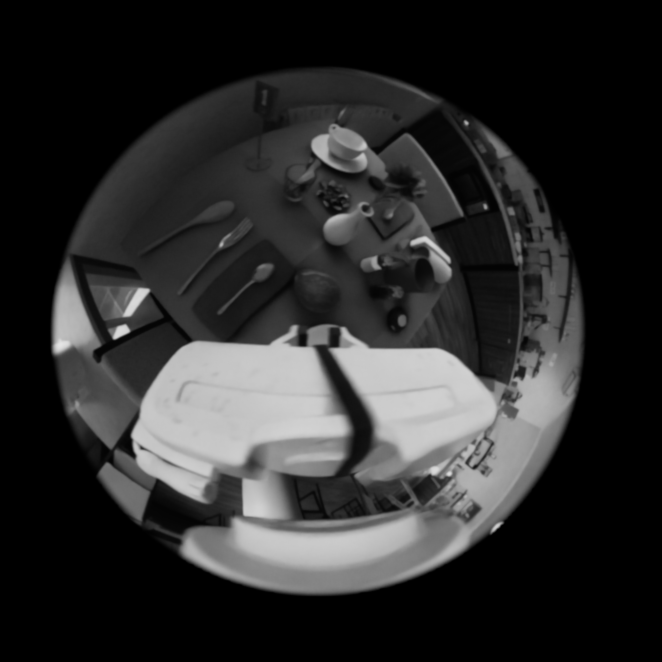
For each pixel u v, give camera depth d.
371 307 0.375
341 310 0.352
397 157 0.317
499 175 0.465
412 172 0.103
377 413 0.062
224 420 0.051
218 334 0.269
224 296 0.261
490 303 1.494
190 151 0.215
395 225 0.347
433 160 0.781
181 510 0.948
